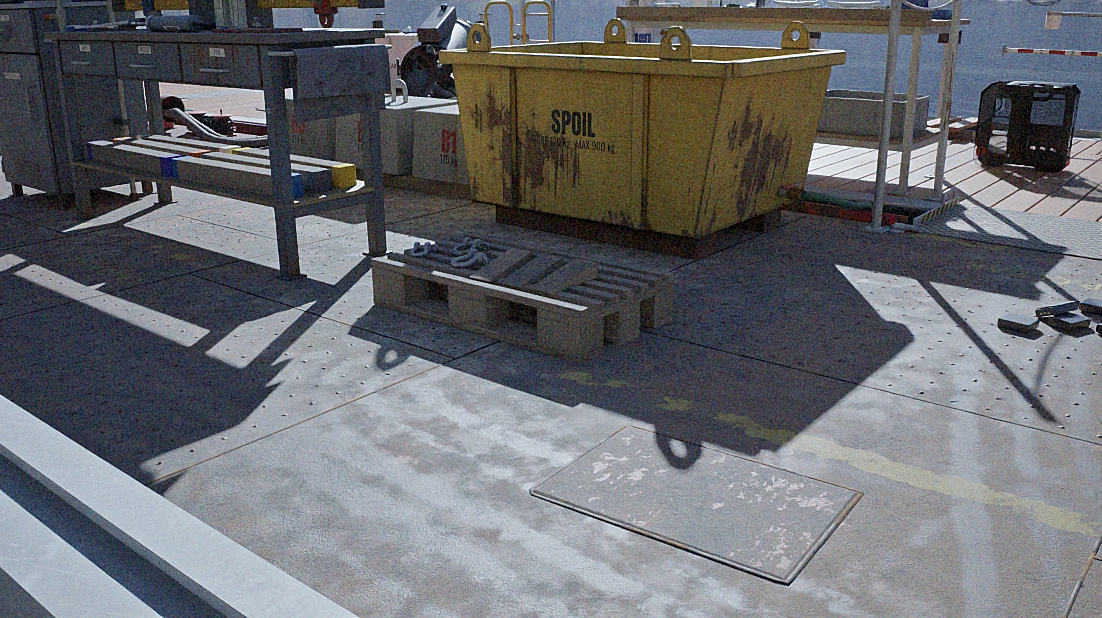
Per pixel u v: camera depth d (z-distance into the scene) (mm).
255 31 3008
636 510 1718
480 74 3661
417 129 4436
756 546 1599
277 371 2385
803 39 3700
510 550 1604
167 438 2019
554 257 2691
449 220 3984
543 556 1586
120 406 2180
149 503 286
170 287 3090
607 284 2586
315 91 2976
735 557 1569
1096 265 3263
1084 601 1438
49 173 4232
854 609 1435
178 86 10551
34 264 3379
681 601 1462
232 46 3051
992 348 2496
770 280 3104
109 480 300
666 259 3369
